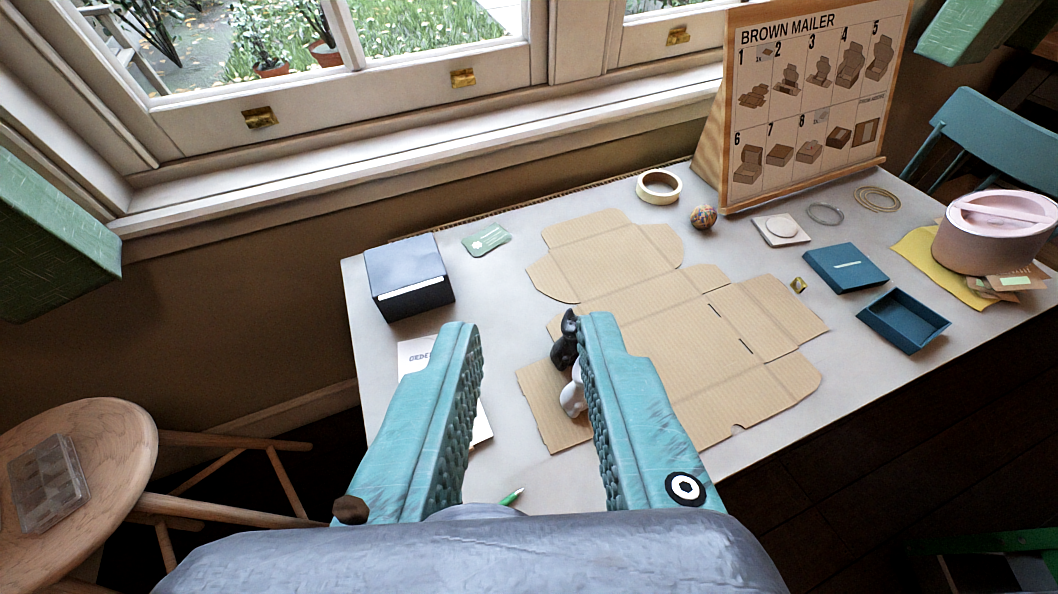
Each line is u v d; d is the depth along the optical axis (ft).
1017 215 1.910
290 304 2.934
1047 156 2.187
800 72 2.261
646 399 0.246
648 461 0.201
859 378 1.804
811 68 2.277
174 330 2.700
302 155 2.348
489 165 2.635
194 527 3.504
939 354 1.874
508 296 2.134
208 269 2.454
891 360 1.858
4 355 2.353
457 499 0.254
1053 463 3.865
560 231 2.435
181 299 2.539
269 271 2.642
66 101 1.796
